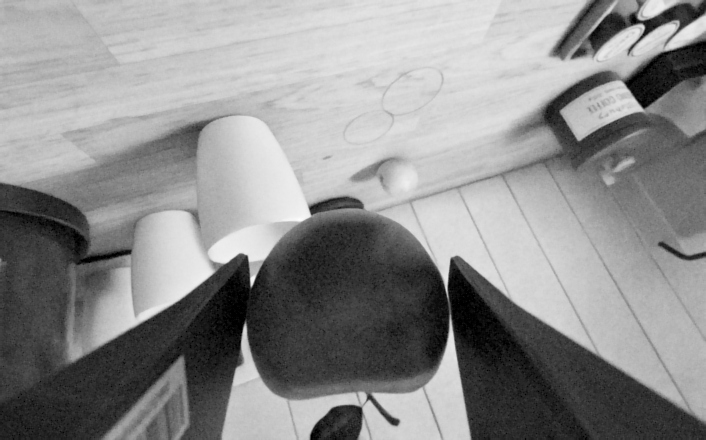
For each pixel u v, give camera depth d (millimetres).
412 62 282
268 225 305
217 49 211
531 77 369
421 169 498
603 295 581
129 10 174
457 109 377
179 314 70
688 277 606
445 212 610
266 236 302
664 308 582
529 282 578
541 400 58
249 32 208
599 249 611
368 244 87
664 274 605
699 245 498
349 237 88
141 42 191
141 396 54
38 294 254
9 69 180
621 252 612
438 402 501
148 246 335
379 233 91
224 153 245
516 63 335
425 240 590
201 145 259
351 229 90
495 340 74
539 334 67
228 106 257
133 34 185
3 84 186
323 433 92
